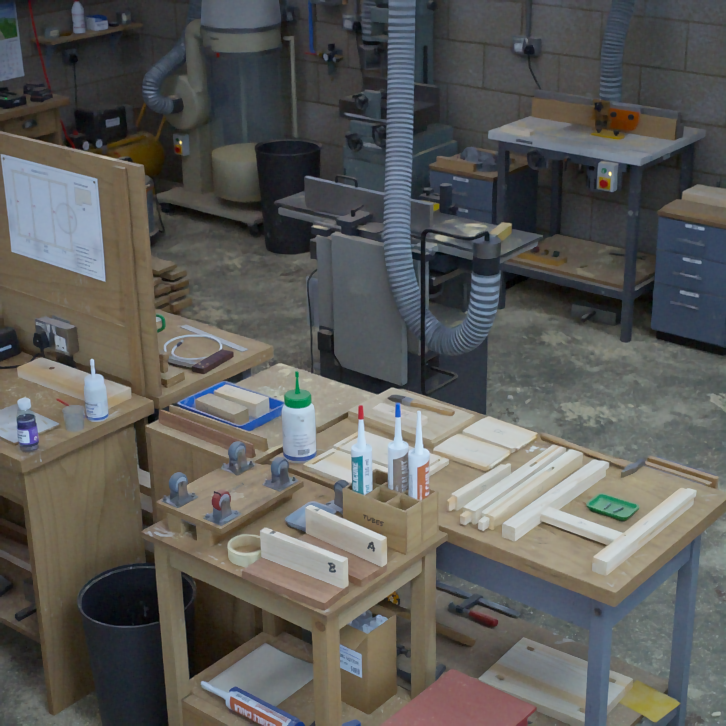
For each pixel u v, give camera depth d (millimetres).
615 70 6555
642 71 6756
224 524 3392
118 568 4036
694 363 6372
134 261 3952
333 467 3753
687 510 3550
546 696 3780
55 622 4050
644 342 6602
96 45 8622
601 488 3659
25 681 4293
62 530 3982
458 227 5422
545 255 6850
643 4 6642
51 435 3871
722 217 6205
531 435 3907
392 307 5362
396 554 3378
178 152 8374
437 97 7227
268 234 7802
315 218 5647
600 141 6451
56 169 4037
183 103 8169
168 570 3513
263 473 3625
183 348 4410
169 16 8650
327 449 3881
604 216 7148
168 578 3521
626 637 4455
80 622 4128
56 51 8403
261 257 7760
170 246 7949
